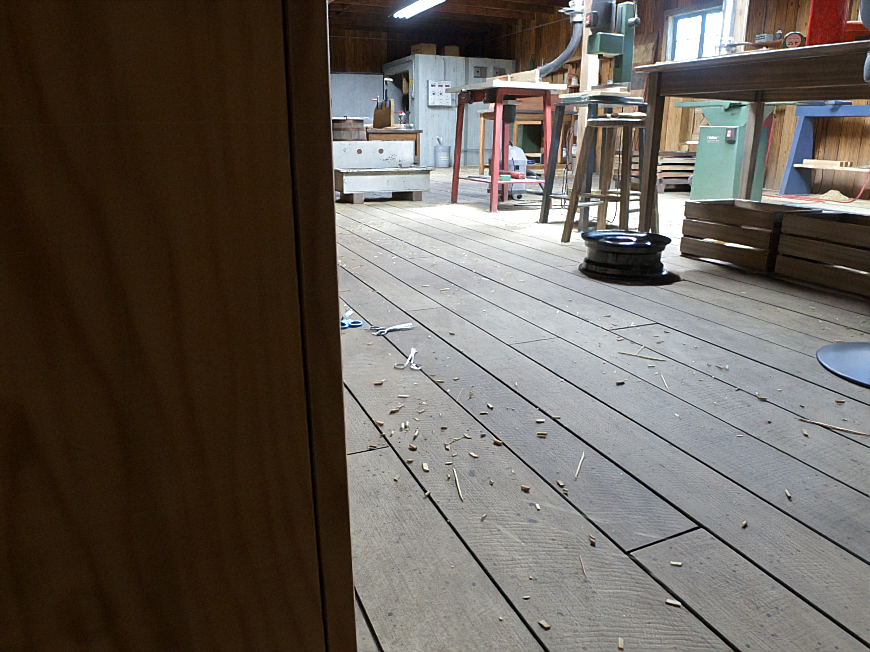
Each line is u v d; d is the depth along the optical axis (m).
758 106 2.889
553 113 8.484
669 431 1.143
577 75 9.927
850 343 1.594
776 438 1.115
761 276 2.451
